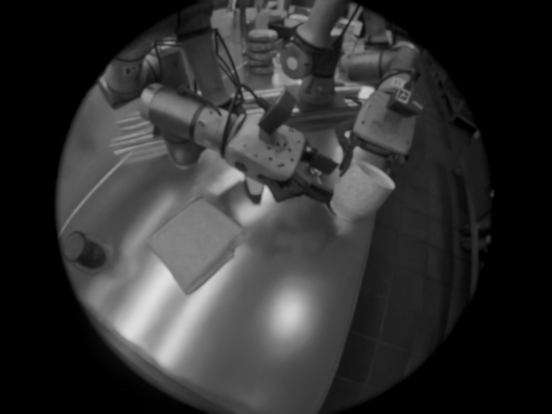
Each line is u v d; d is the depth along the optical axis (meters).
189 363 0.290
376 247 1.288
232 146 0.252
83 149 0.539
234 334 0.320
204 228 0.398
